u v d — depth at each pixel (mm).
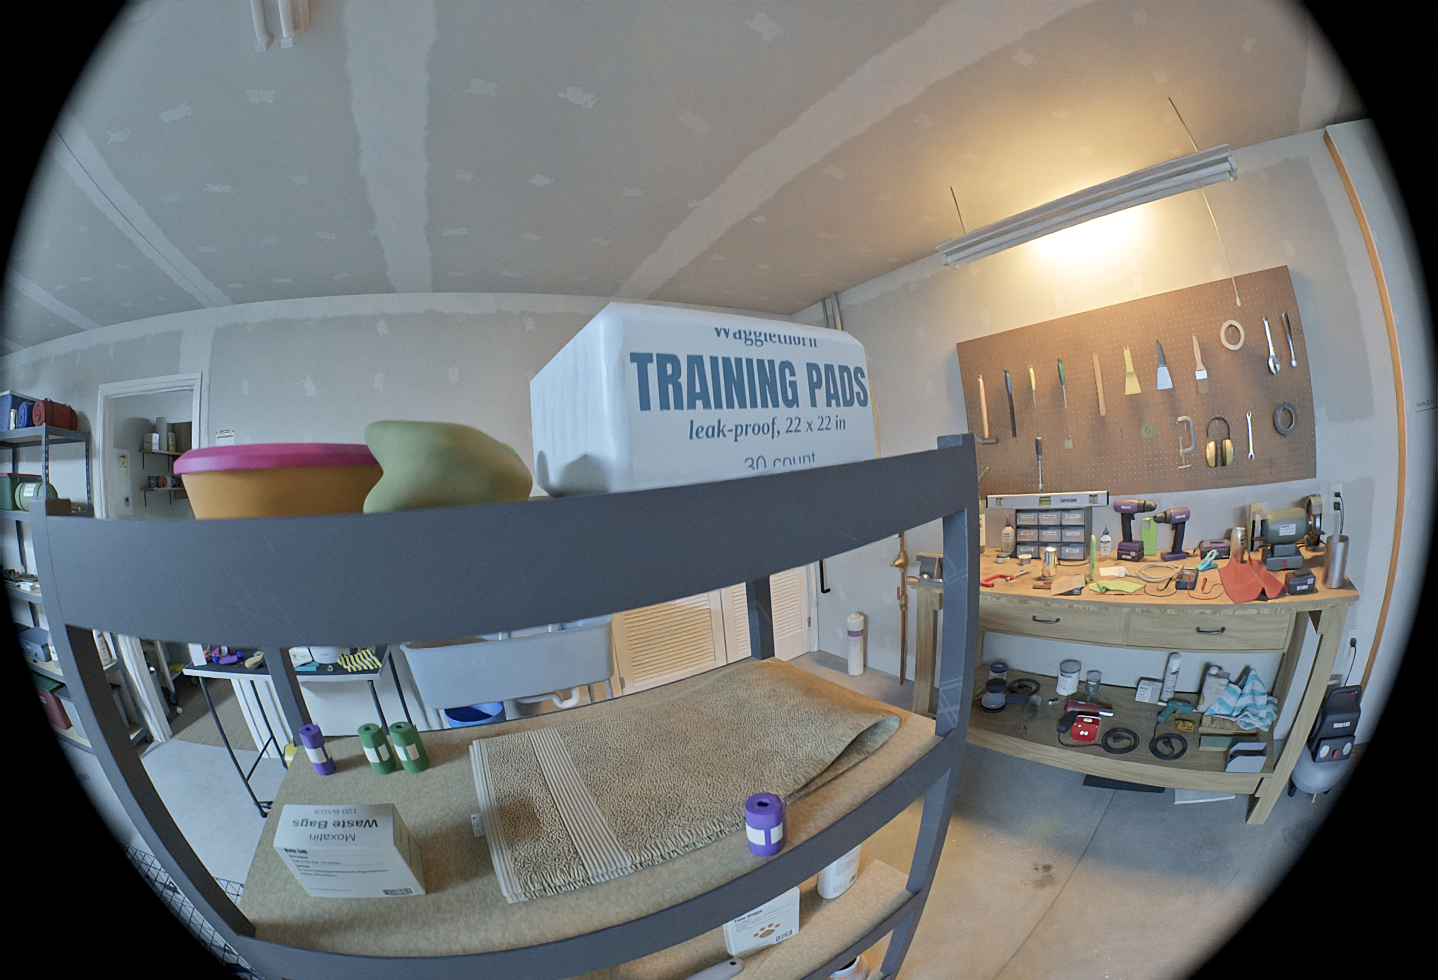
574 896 206
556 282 2164
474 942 132
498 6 574
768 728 435
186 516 2008
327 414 1639
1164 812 559
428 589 163
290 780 231
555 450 383
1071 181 1259
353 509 250
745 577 247
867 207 1660
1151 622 844
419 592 161
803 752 377
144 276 704
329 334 1659
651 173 1354
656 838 268
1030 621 1243
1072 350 1518
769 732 427
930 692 1609
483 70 750
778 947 305
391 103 739
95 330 648
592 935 156
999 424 1869
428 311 1953
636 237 1812
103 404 727
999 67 778
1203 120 603
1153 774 664
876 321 2519
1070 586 1125
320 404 1621
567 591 196
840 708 432
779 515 263
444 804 293
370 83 642
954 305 2059
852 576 2756
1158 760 678
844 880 391
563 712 527
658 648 2425
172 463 1860
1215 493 958
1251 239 695
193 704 1085
